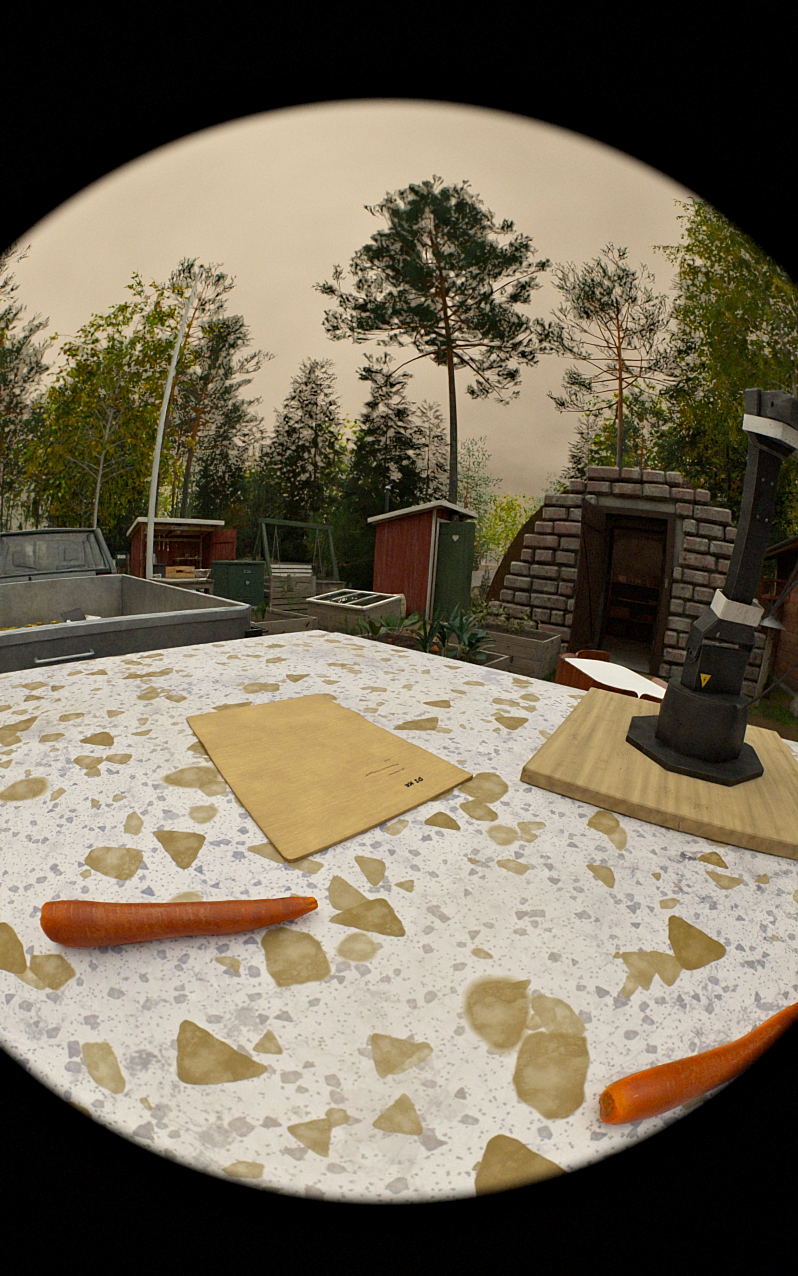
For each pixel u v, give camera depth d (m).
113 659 0.679
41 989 0.083
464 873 0.238
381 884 0.226
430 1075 0.095
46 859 0.174
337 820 0.287
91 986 0.102
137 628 0.903
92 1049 0.067
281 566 9.227
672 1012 0.098
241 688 0.590
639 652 5.850
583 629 4.346
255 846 0.250
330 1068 0.097
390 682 0.683
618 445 11.847
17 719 0.355
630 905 0.188
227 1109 0.064
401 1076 0.094
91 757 0.321
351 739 0.437
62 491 11.061
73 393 9.872
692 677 0.365
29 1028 0.057
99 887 0.171
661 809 0.270
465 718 0.534
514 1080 0.087
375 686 0.654
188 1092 0.067
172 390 14.906
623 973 0.136
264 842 0.256
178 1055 0.085
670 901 0.182
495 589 5.793
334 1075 0.093
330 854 0.252
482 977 0.152
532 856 0.253
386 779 0.355
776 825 0.205
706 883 0.188
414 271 6.682
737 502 7.752
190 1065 0.082
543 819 0.300
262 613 4.129
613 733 0.444
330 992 0.141
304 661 0.785
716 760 0.324
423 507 7.103
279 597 6.630
